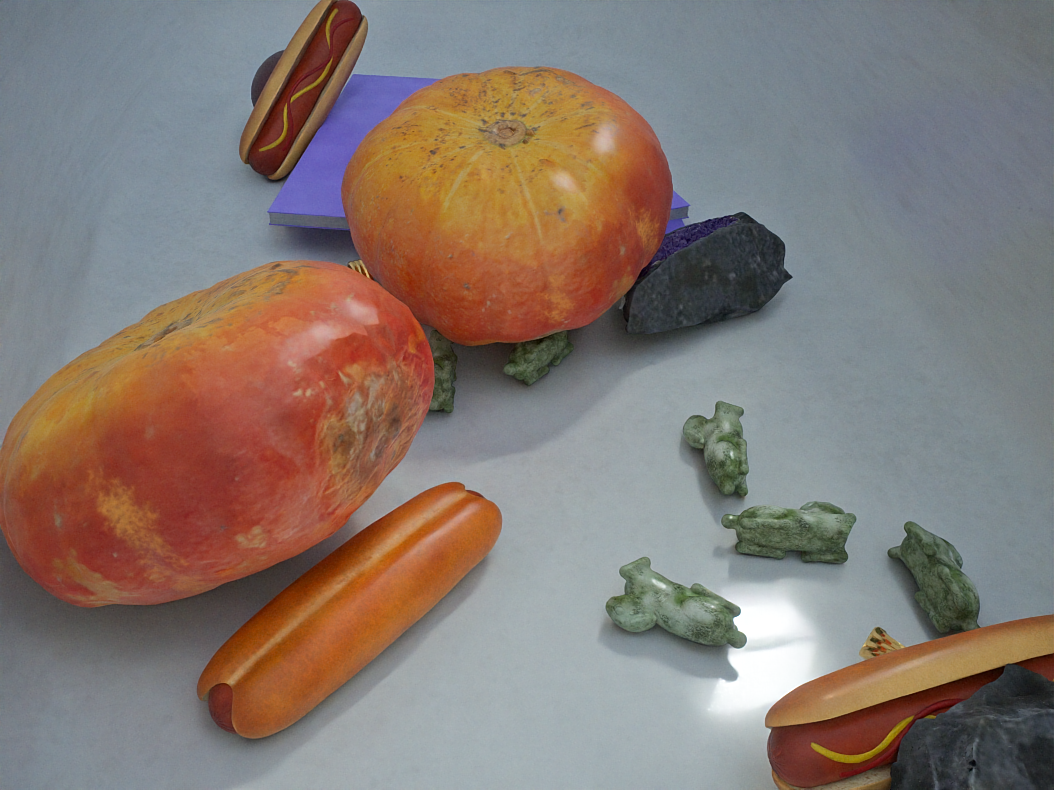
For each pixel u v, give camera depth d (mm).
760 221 717
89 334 595
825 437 541
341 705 410
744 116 821
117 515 362
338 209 663
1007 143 560
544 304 526
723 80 853
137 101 810
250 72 902
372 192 544
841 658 431
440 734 400
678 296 590
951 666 374
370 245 550
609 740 400
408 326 417
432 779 386
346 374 382
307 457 368
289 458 365
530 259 514
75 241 643
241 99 864
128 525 362
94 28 777
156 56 853
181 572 371
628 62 931
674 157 793
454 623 442
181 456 354
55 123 676
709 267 600
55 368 555
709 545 480
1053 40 523
